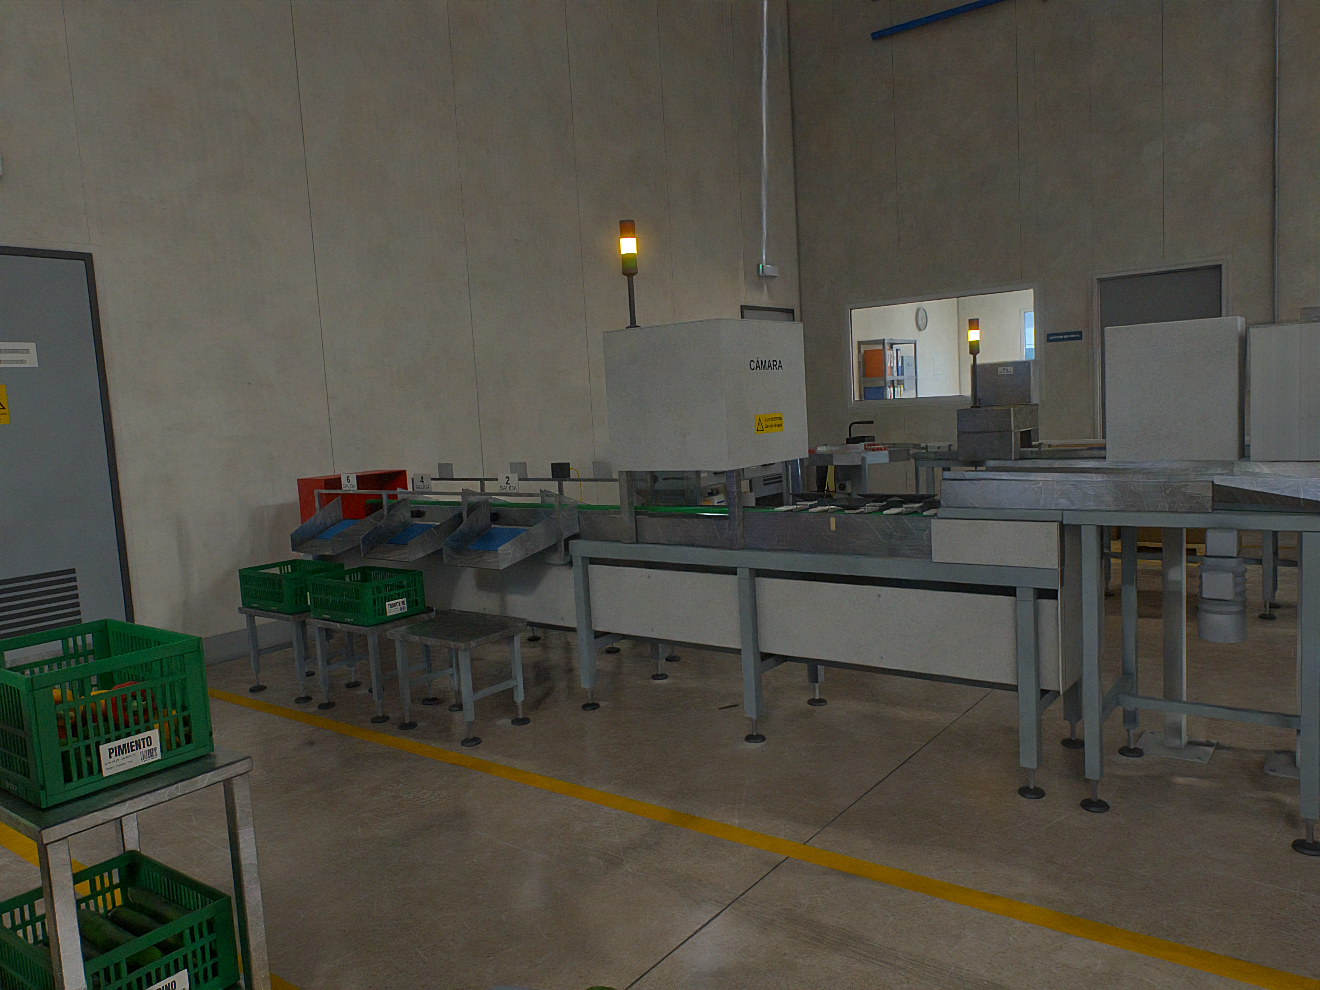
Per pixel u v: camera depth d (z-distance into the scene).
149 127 4.779
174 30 4.869
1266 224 7.463
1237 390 2.926
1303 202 7.305
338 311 5.644
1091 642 2.729
